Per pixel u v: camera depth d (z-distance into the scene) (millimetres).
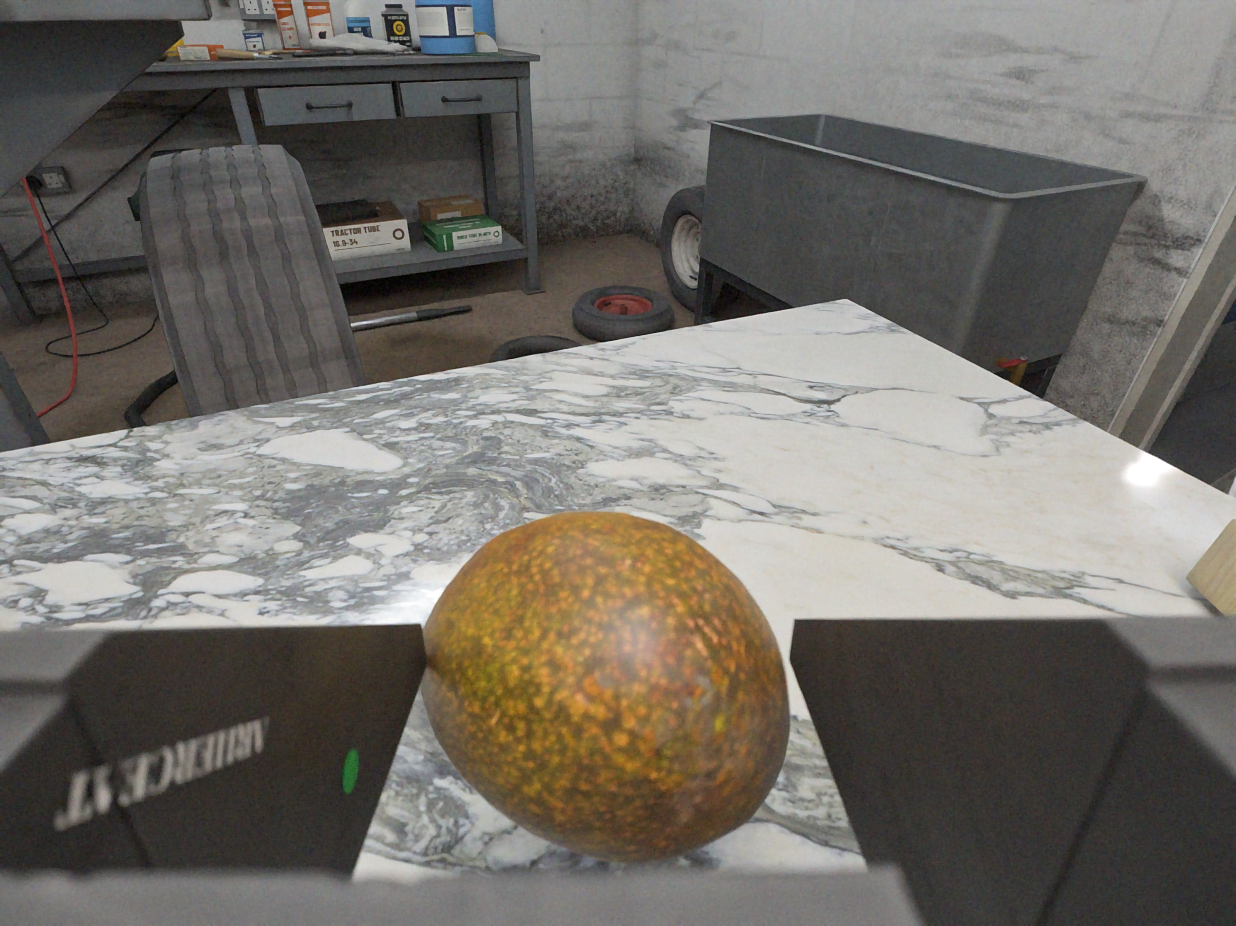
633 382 557
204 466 451
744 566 376
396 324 2574
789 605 352
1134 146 1436
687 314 2686
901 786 87
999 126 1691
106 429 1928
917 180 1409
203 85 2010
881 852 93
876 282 1577
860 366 586
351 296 2814
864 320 672
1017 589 363
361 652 103
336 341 851
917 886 82
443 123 2927
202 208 837
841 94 2120
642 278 3032
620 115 3260
